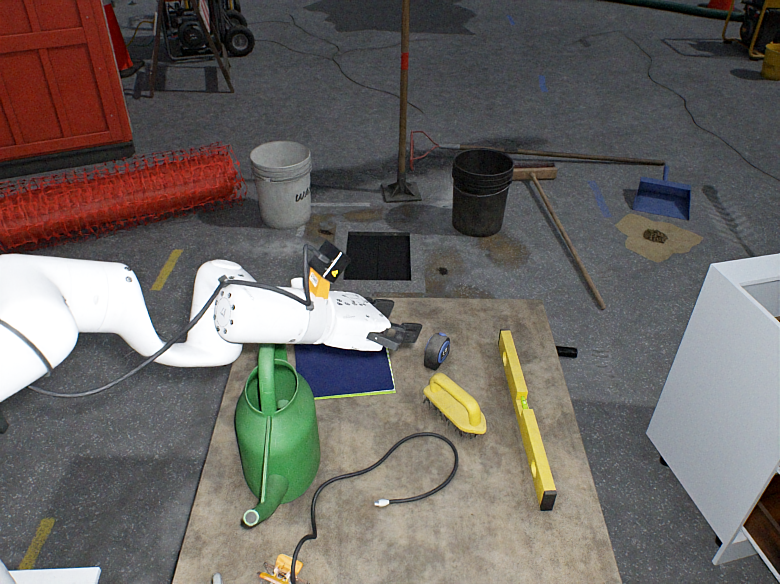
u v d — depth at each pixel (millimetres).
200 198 3429
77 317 717
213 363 857
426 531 1151
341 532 1147
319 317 863
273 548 1120
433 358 1448
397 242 3363
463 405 1290
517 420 1354
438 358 1449
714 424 1869
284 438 1109
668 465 2122
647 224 3496
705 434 1915
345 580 1076
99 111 3786
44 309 636
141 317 768
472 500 1202
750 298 1670
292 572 1020
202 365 850
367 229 3416
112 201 3219
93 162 3956
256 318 800
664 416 2108
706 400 1890
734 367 1756
